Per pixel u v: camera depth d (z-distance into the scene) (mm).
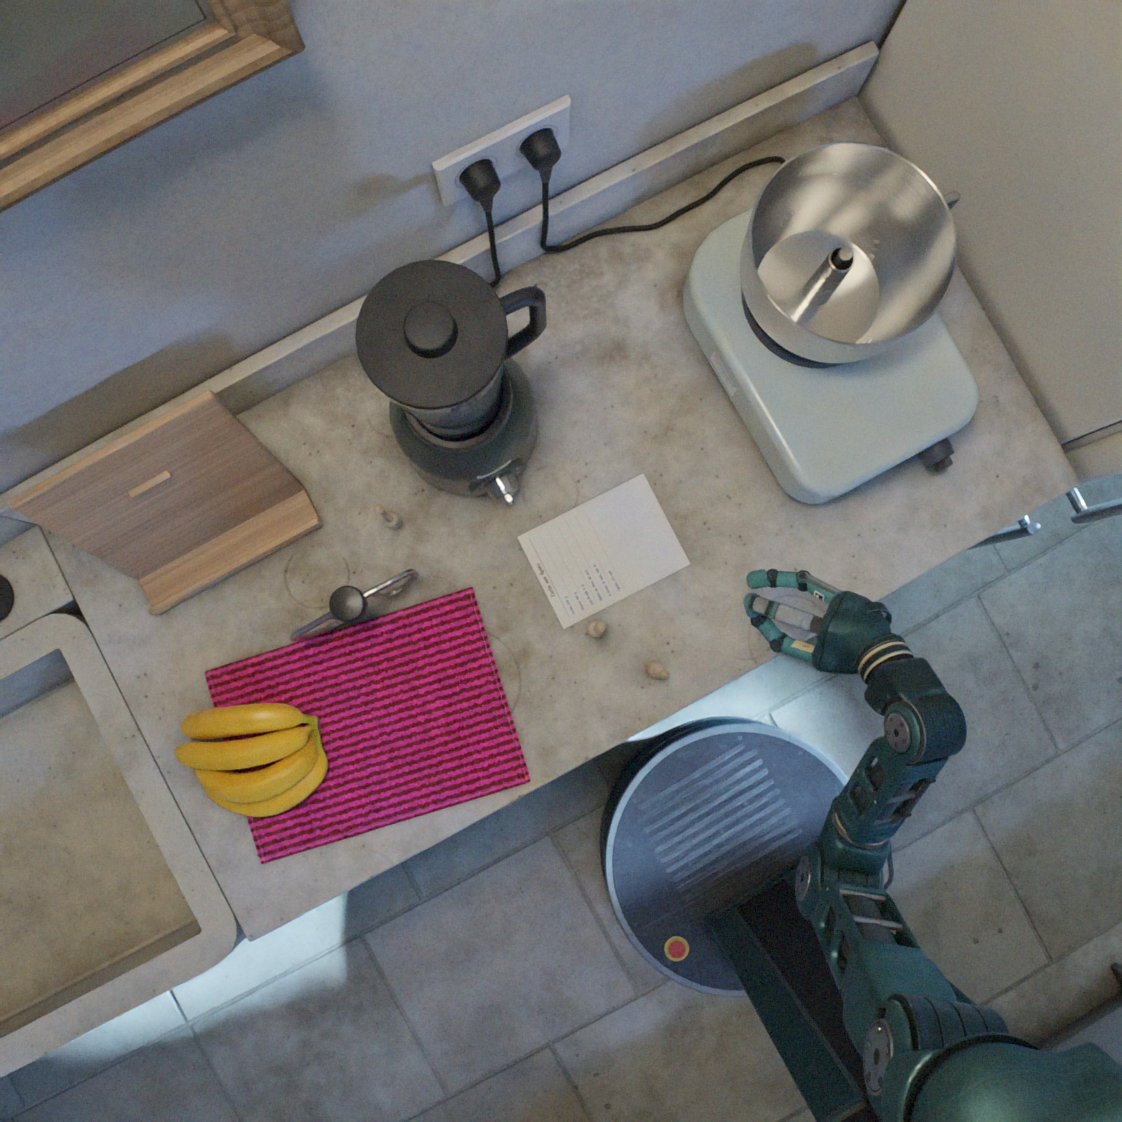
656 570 1199
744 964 1542
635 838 1832
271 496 1166
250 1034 2049
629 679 1192
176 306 929
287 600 1197
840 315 1115
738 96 1121
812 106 1201
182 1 566
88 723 1378
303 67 699
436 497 1205
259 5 581
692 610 1197
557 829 2081
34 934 1359
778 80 1132
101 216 740
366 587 1198
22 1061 1160
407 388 832
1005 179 1071
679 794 1836
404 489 1206
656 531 1202
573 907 2068
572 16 807
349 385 1214
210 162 749
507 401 1043
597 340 1218
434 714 1184
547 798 2083
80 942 1359
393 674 1187
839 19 1054
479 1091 2042
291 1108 2039
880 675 961
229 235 861
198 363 1069
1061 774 2086
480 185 947
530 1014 2053
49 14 523
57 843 1367
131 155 692
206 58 611
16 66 545
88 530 1043
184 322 967
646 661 1193
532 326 951
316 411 1212
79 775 1374
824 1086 1090
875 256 1108
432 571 1200
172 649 1193
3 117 577
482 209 1072
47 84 571
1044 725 2097
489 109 883
